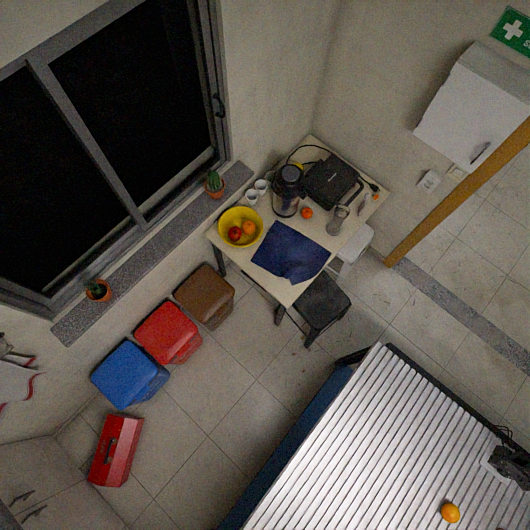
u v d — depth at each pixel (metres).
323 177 1.950
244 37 1.156
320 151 2.140
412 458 1.505
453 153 1.448
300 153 2.131
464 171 1.623
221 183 1.572
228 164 1.678
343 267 2.333
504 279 2.694
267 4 1.138
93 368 1.995
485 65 1.183
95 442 2.238
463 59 1.190
